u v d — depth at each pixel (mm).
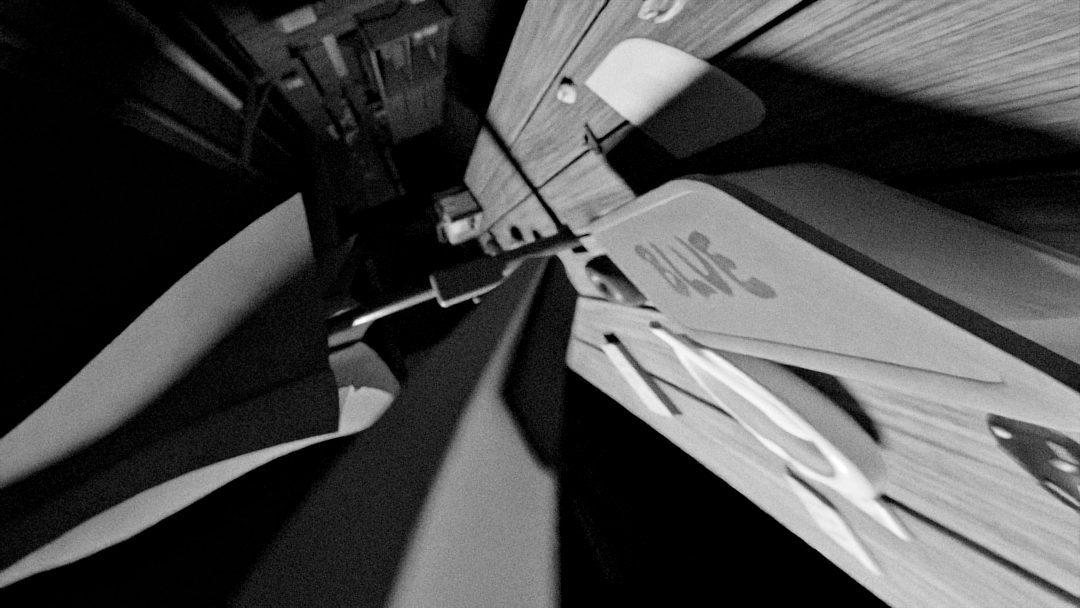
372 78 2693
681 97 287
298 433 402
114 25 1663
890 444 297
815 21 213
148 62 1800
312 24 2486
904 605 371
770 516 1491
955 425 260
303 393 461
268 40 2483
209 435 480
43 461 538
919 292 184
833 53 213
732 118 261
